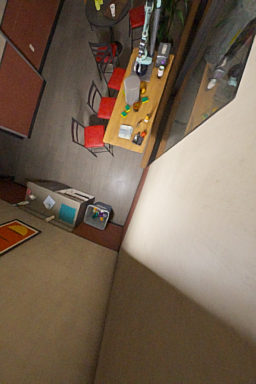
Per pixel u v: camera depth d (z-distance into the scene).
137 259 0.599
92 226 2.181
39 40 2.359
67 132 2.705
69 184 2.785
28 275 0.917
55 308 0.762
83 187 2.736
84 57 2.517
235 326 0.111
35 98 2.598
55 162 2.803
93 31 2.440
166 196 0.511
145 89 1.411
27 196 1.940
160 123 2.105
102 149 2.608
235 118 0.219
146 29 0.850
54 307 0.766
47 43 2.541
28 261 1.041
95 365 0.562
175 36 2.194
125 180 2.582
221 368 0.107
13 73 1.992
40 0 2.067
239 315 0.112
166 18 1.475
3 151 3.035
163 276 0.295
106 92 2.504
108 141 1.530
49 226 1.708
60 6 2.456
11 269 0.910
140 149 1.478
